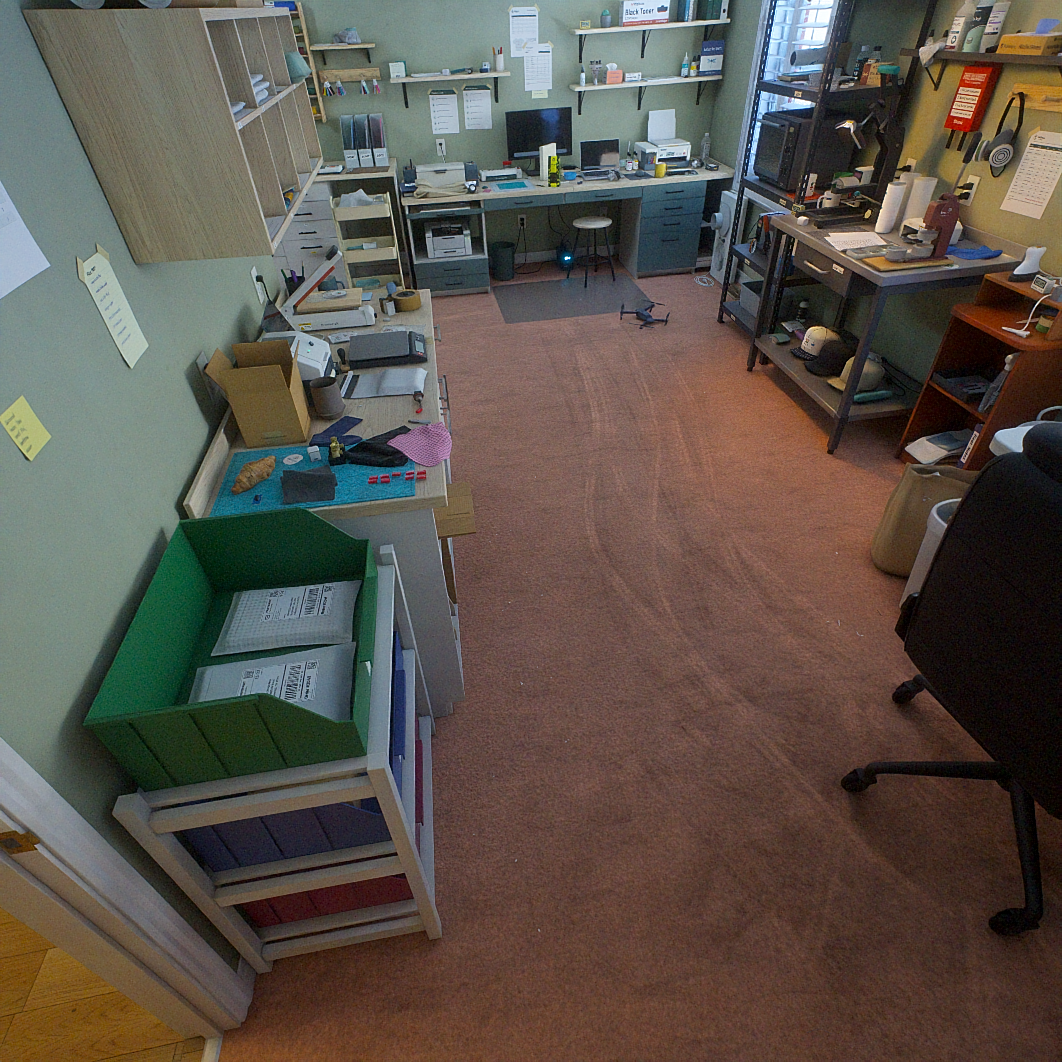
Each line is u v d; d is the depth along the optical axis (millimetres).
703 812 1842
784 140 3606
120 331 1337
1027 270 2529
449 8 4763
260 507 1538
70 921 1059
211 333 1839
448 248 5101
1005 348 2835
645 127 5410
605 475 3187
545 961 1576
